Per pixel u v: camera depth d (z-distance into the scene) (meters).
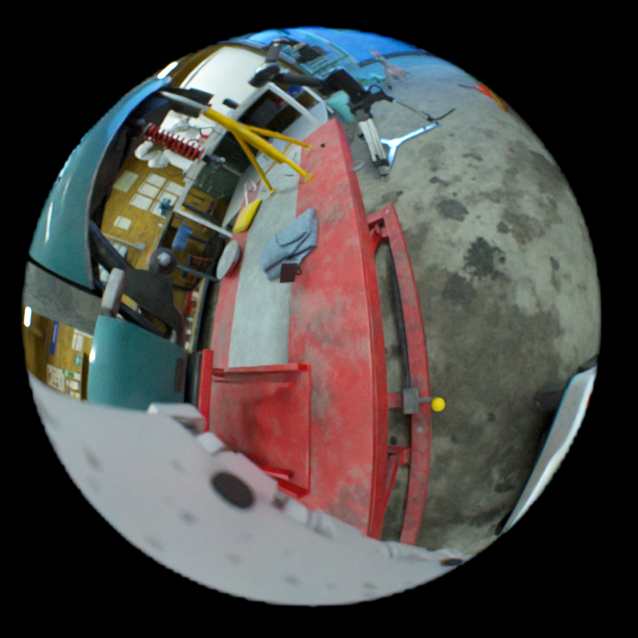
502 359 0.463
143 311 0.396
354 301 0.311
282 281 0.408
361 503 0.208
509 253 0.492
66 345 1.159
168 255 0.241
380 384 0.276
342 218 0.376
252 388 0.430
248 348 0.490
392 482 0.498
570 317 0.283
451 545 0.279
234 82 1.155
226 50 0.547
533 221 0.409
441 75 0.660
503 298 0.496
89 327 0.186
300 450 0.298
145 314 0.399
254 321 0.500
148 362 0.161
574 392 0.124
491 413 0.442
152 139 0.259
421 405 0.576
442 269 0.672
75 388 1.088
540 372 0.353
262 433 0.372
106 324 0.131
